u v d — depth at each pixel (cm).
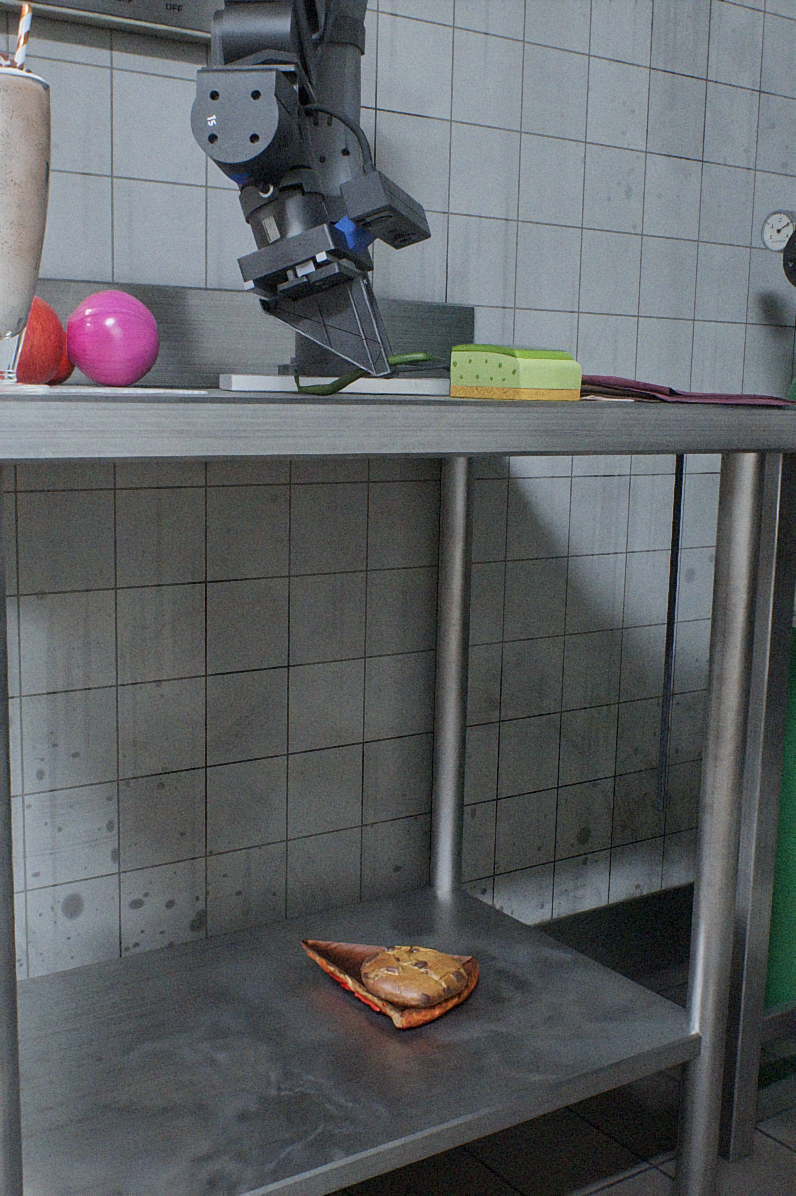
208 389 130.1
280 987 131.4
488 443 96.1
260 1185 98.8
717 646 118.6
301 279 94.1
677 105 167.9
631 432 103.7
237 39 94.5
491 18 150.4
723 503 116.9
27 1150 102.5
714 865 121.3
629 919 184.4
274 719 148.0
